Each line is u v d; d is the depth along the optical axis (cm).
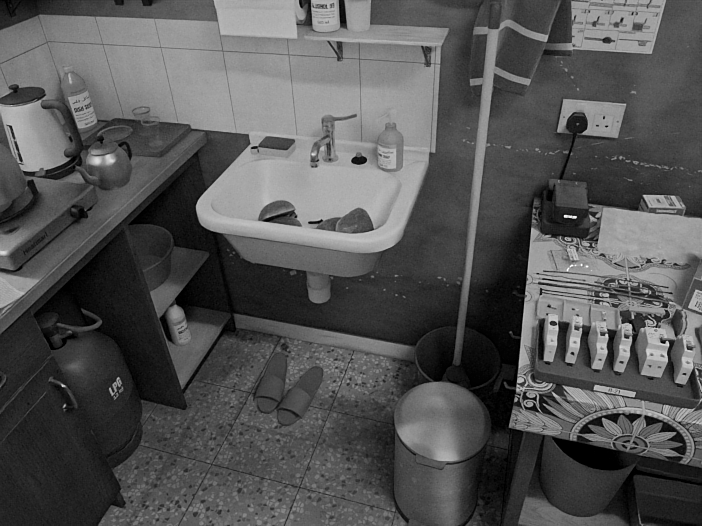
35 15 170.6
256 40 156.8
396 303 200.6
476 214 148.9
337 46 151.3
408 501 158.9
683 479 143.7
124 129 181.6
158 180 158.4
